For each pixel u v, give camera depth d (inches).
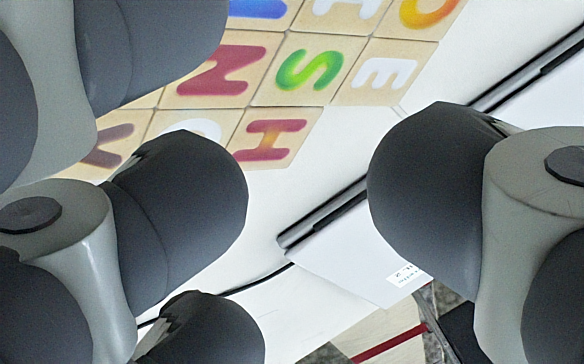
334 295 28.67
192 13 3.86
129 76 3.65
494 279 3.82
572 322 3.14
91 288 3.73
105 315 3.85
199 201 4.32
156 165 4.31
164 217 4.14
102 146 16.10
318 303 28.62
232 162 4.65
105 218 3.78
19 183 3.31
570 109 23.03
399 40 17.59
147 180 4.20
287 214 22.42
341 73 17.65
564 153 3.83
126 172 4.22
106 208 3.85
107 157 16.55
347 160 21.47
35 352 3.25
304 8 15.41
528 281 3.61
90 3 3.42
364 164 22.04
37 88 3.21
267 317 27.66
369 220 23.04
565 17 20.43
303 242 22.63
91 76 3.47
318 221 22.62
